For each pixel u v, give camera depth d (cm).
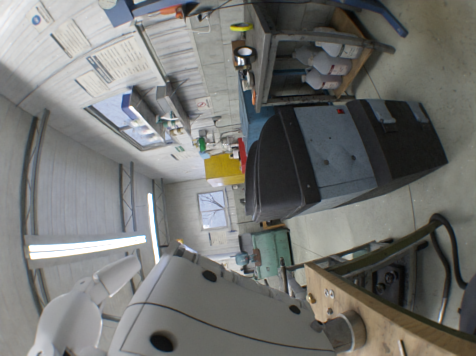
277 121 75.8
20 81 71.5
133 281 282.0
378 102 65.8
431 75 53.9
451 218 54.0
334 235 207.0
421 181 77.7
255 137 172.2
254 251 422.9
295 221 380.3
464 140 43.2
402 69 73.5
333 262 107.9
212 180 377.1
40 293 90.6
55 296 110.5
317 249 266.9
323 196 63.9
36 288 87.6
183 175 492.3
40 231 121.4
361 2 61.1
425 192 74.7
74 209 189.0
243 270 471.8
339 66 99.2
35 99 102.1
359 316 26.4
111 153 275.7
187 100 192.4
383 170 59.5
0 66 39.7
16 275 67.6
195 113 221.8
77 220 190.3
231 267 506.4
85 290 5.3
